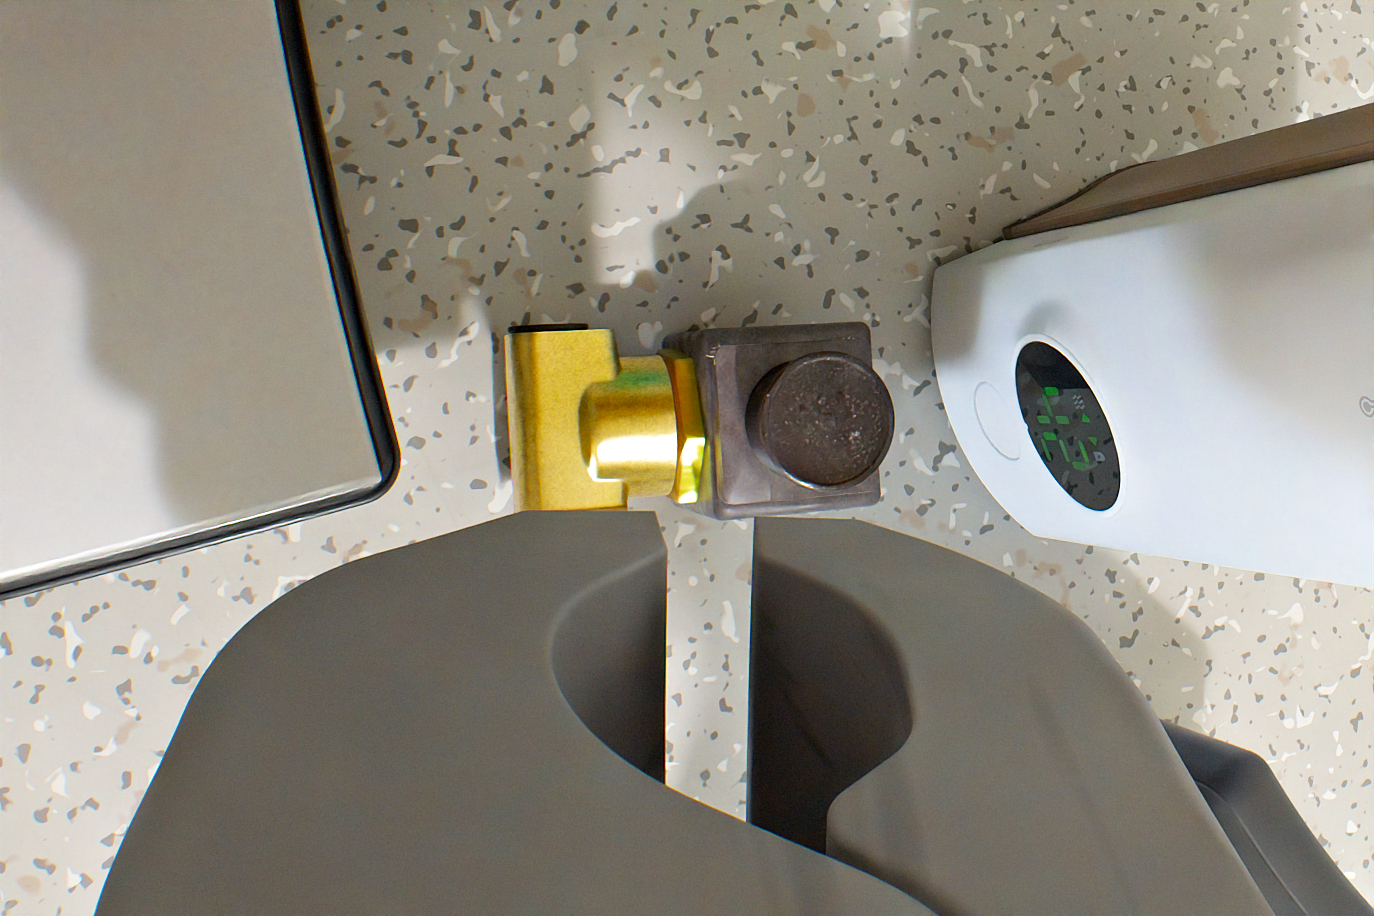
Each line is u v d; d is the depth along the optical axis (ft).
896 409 1.072
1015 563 1.100
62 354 0.638
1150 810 0.293
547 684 0.312
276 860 0.229
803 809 0.422
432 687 0.301
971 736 0.316
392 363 0.904
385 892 0.228
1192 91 1.234
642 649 0.420
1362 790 1.226
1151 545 0.921
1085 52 1.189
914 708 0.326
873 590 0.404
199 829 0.232
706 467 0.887
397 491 0.894
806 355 0.849
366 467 0.707
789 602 0.425
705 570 0.987
